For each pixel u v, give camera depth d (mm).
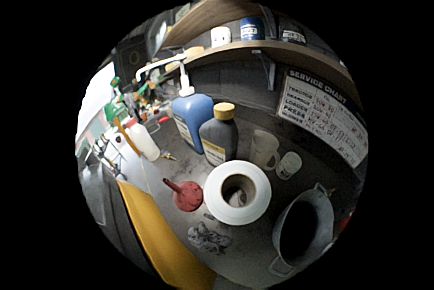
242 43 122
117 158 1129
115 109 419
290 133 388
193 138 315
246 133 468
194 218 210
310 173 266
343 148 155
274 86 325
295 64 155
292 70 205
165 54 612
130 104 230
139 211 157
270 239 143
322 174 243
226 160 248
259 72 325
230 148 211
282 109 360
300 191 228
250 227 184
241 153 378
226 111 156
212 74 510
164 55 635
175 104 269
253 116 503
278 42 74
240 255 121
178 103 258
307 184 238
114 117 444
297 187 242
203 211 228
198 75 592
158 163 358
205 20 123
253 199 158
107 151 1828
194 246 144
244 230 180
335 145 198
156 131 558
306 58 69
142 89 545
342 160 166
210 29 225
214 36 140
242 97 494
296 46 55
